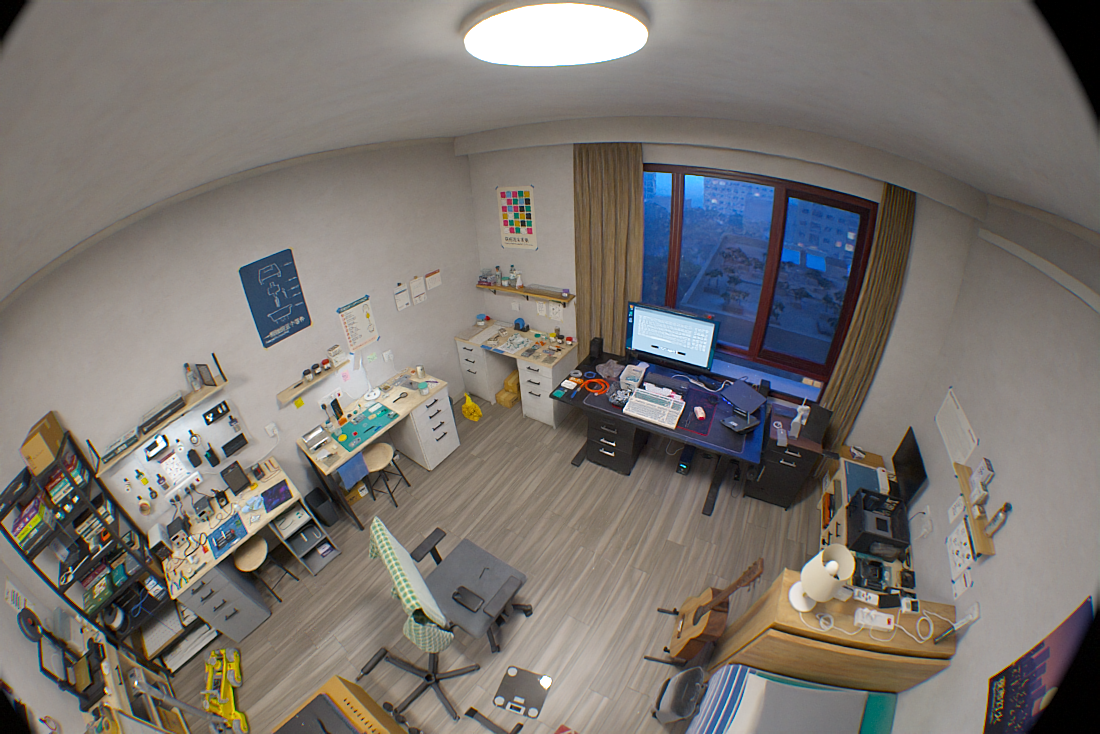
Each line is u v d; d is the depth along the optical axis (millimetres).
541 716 1371
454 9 444
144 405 1335
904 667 552
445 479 3014
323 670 1509
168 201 1208
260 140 1032
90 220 617
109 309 1042
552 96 1420
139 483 1288
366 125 1484
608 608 1945
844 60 396
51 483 610
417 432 2837
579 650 1720
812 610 954
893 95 431
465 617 1558
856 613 843
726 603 1329
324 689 1198
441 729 1289
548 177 2840
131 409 1251
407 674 1581
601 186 2588
